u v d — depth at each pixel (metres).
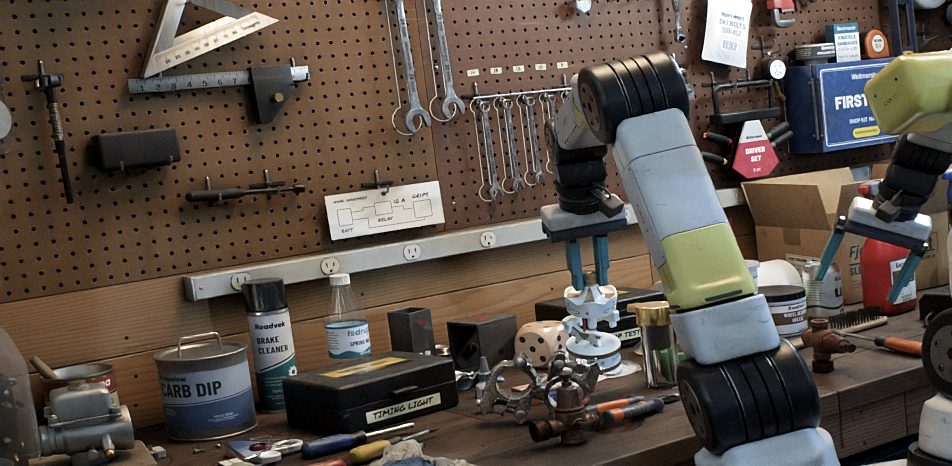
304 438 1.941
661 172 1.434
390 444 1.808
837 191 2.854
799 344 2.221
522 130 2.483
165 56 2.054
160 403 2.109
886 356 2.119
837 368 2.069
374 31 2.295
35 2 1.968
